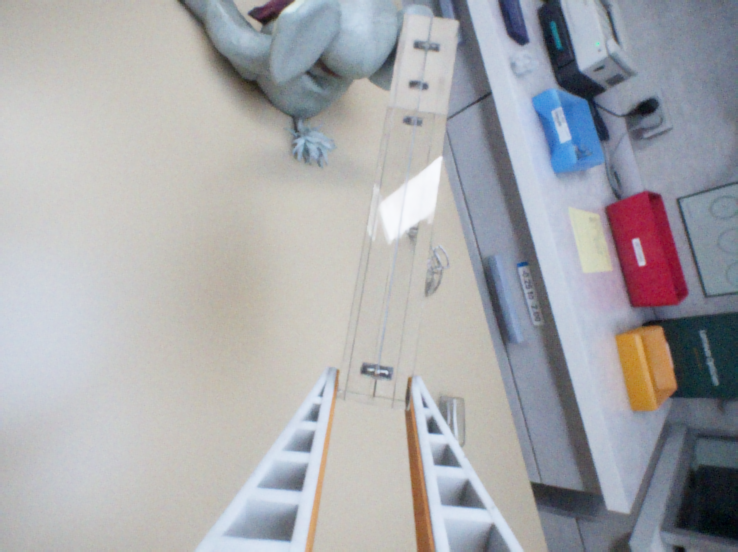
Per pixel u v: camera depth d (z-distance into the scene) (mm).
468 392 678
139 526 328
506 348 898
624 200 1010
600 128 1139
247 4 519
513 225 840
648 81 1128
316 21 360
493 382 738
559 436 843
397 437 545
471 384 689
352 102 624
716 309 1102
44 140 337
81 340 326
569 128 947
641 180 1165
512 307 859
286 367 450
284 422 435
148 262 373
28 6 349
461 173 907
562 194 837
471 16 791
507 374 906
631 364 860
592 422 751
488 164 858
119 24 400
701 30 1034
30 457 291
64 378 314
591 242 902
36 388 301
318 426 112
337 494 462
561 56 953
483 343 742
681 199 1115
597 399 738
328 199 547
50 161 337
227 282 423
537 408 868
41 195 328
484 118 848
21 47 339
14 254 308
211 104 453
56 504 296
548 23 961
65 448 306
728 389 944
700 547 780
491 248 884
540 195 751
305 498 88
